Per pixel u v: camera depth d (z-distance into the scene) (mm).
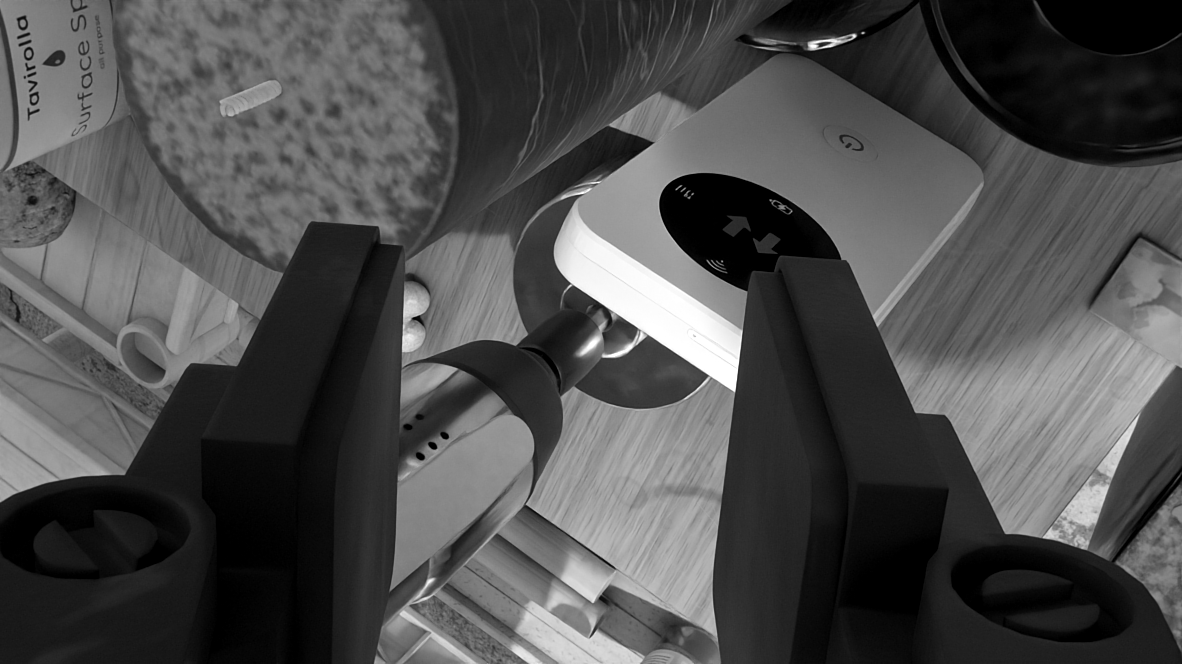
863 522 88
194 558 79
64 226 1032
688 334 360
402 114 255
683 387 498
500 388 409
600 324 482
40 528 84
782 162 419
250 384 92
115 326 1100
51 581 76
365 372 100
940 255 481
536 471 415
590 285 367
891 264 399
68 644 71
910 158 447
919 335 496
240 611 85
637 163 392
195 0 265
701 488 563
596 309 487
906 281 399
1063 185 454
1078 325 470
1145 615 81
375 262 116
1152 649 78
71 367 1105
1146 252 448
